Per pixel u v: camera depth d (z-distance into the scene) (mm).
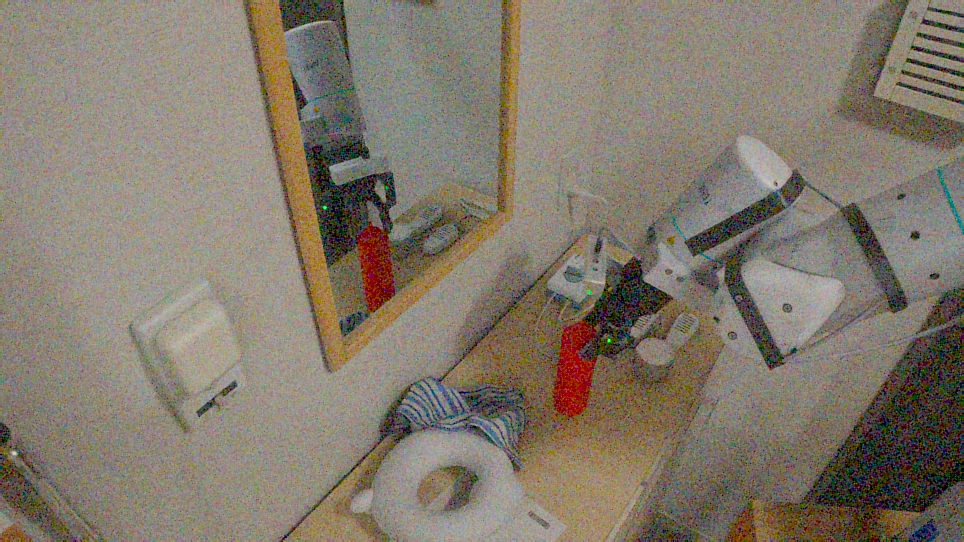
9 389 426
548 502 868
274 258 622
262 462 734
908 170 891
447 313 987
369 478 896
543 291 1202
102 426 513
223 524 712
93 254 449
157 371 529
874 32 817
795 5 863
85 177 420
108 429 520
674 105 1080
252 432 697
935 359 1180
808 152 978
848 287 509
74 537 359
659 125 1121
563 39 946
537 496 875
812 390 1233
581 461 919
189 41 446
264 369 674
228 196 542
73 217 423
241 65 496
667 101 1084
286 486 797
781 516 932
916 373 1223
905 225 470
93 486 527
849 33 838
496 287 1103
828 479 1324
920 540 691
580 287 1148
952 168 458
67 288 440
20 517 471
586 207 1328
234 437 673
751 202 637
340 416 843
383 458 922
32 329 426
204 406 590
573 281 1155
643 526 1404
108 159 430
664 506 1768
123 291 485
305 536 823
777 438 1363
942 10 732
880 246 482
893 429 1331
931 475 1331
